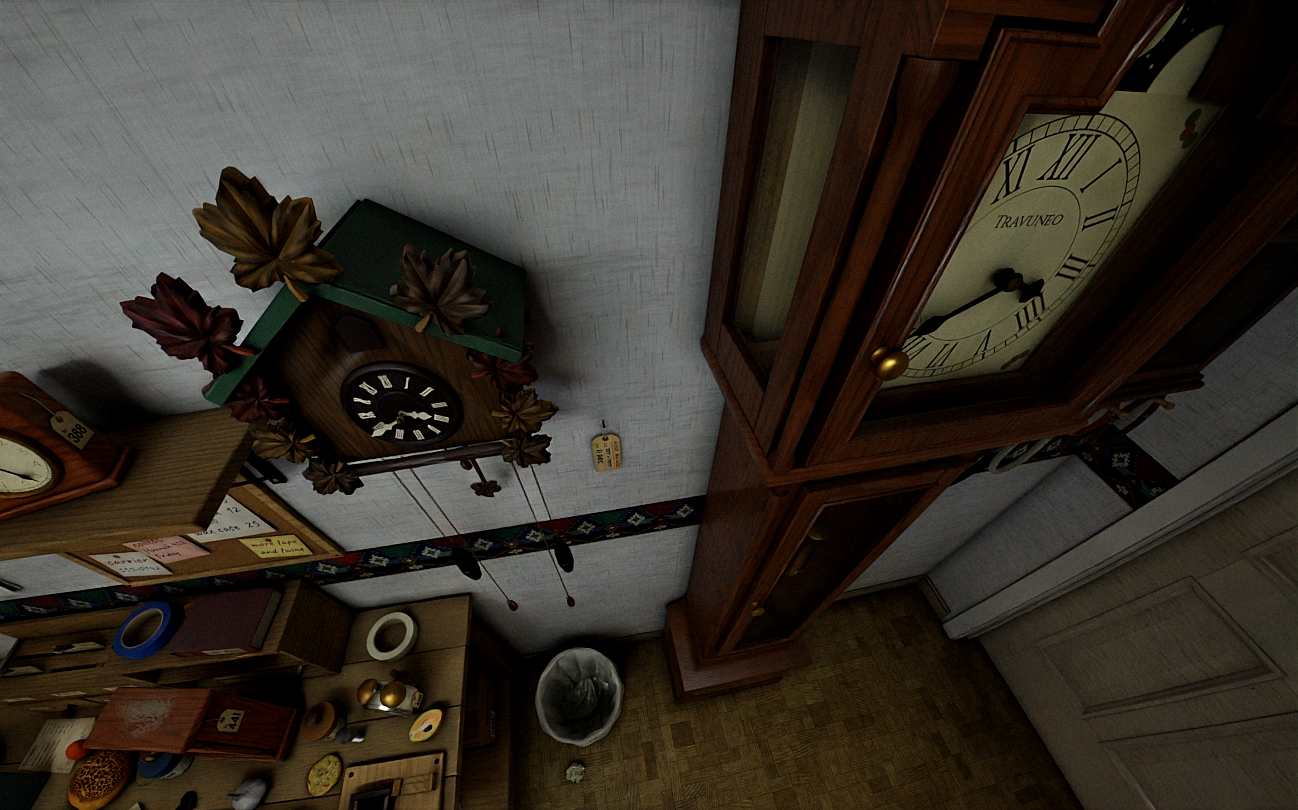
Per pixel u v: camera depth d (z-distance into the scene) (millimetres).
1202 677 901
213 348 275
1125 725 1075
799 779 1323
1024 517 1240
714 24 315
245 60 279
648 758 1379
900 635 1615
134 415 483
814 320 280
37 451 353
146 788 748
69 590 741
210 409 495
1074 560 1093
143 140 298
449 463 657
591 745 1409
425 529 787
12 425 335
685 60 330
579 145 365
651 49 321
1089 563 1053
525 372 364
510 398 386
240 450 454
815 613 928
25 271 343
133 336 412
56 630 811
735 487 651
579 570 1046
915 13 159
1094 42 157
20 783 703
